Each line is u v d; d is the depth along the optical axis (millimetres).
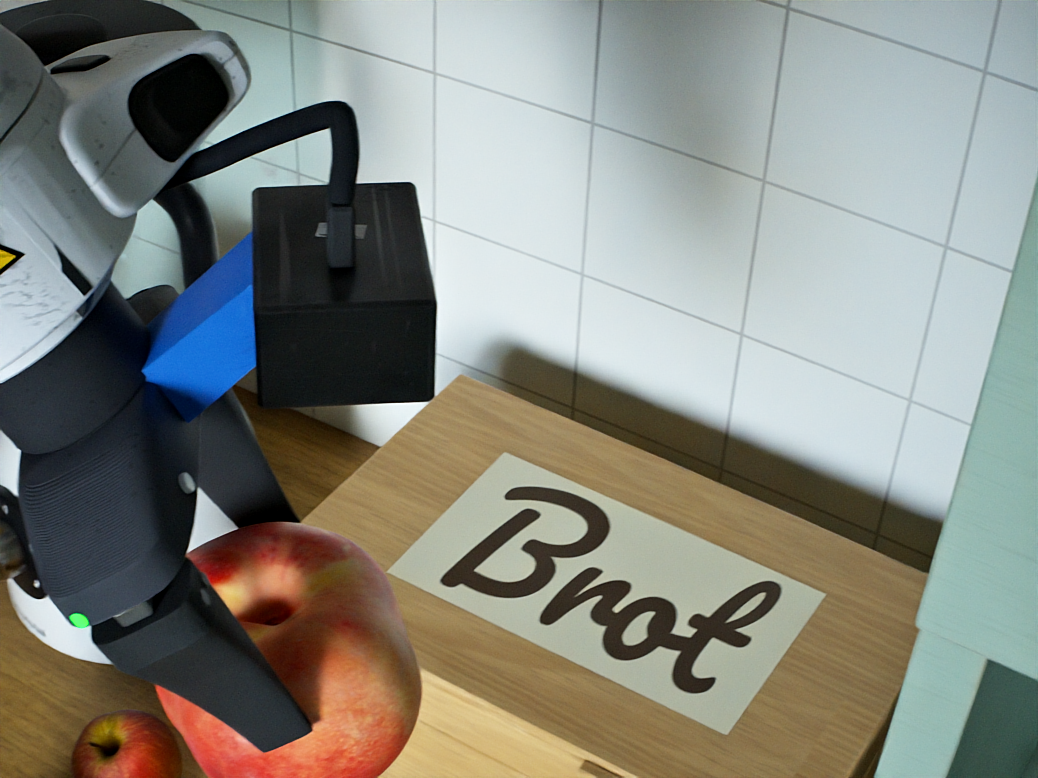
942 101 750
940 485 901
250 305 428
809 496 957
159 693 528
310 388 426
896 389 875
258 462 538
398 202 451
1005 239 780
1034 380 304
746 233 861
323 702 493
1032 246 286
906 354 857
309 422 1147
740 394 935
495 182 927
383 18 890
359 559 528
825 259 845
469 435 916
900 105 763
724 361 926
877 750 817
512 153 907
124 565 414
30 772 932
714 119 824
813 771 767
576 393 1002
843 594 845
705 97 818
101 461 426
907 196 794
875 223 815
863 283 842
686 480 898
